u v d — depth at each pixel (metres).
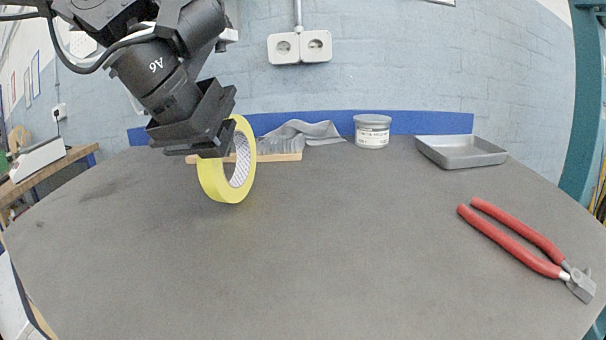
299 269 0.186
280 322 0.134
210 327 0.124
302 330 0.127
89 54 0.570
